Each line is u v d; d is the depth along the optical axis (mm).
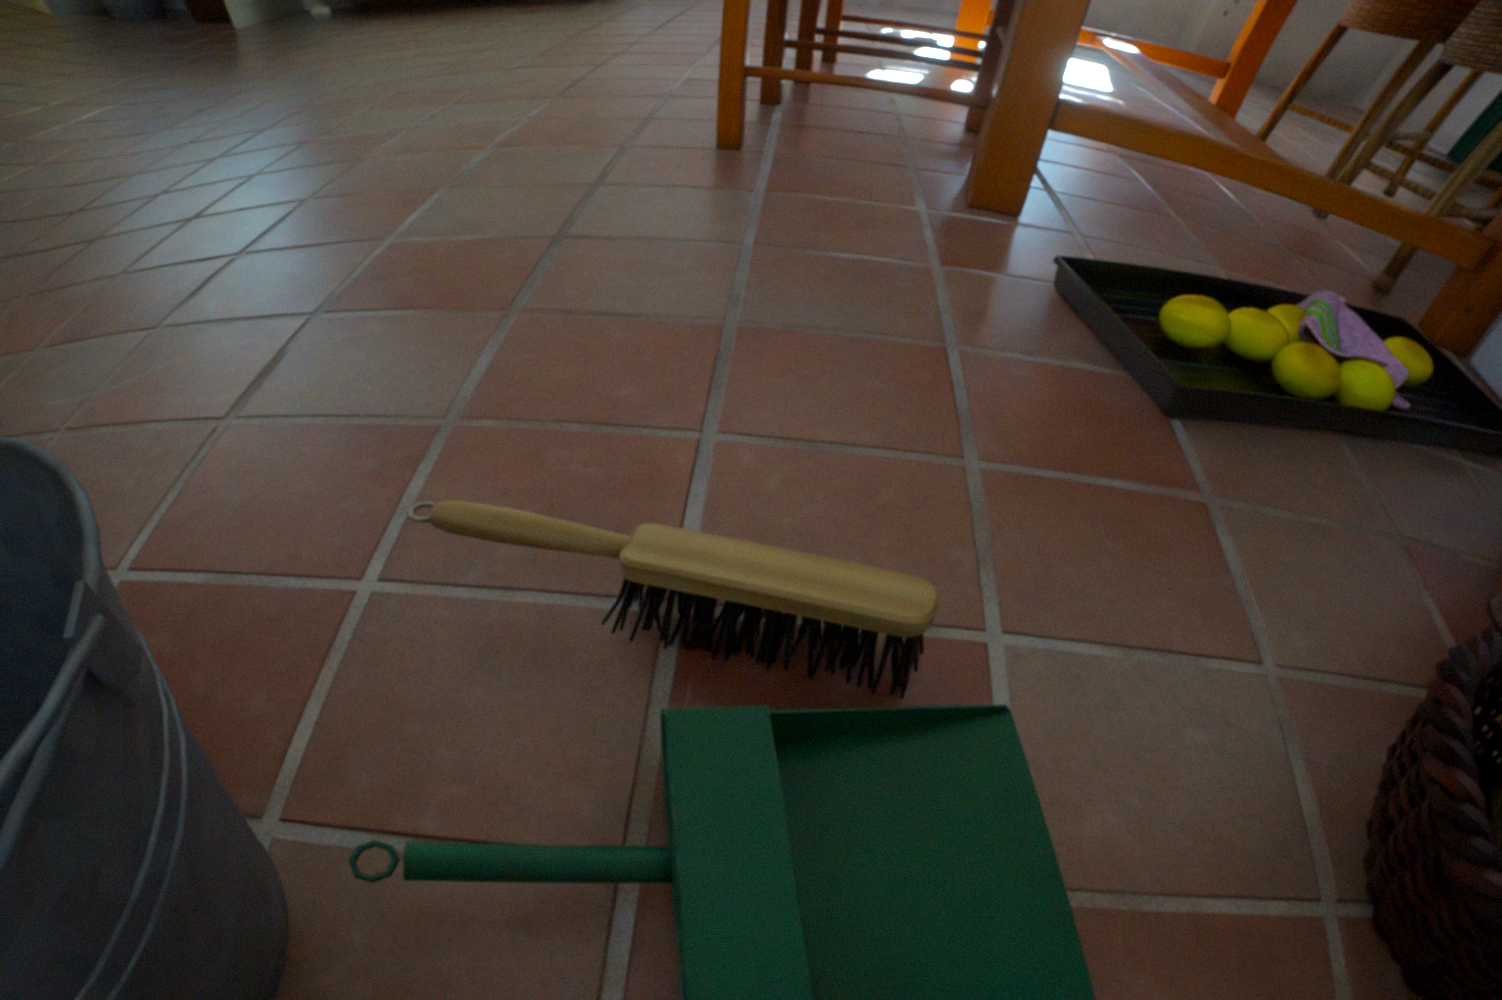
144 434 624
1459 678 377
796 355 712
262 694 490
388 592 539
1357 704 543
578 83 1286
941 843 465
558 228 844
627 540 476
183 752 281
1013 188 912
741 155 1015
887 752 495
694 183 939
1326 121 1327
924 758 494
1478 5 799
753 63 1447
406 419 639
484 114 1147
